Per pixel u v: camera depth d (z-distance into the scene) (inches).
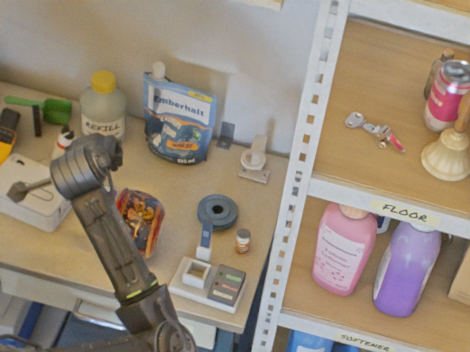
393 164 61.97
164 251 74.61
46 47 79.44
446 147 60.89
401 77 66.99
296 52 74.46
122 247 57.35
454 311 74.06
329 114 63.75
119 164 65.95
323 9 50.63
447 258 77.05
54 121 80.08
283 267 67.36
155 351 57.04
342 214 66.92
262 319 72.51
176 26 75.00
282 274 67.96
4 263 71.82
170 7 73.76
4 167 73.95
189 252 74.92
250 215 78.04
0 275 74.09
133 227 69.92
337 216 67.06
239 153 81.82
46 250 72.97
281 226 64.17
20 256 72.29
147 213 70.40
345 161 61.47
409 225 67.10
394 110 64.93
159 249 74.65
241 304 72.83
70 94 82.89
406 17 50.04
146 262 73.74
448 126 63.20
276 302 70.56
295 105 78.51
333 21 51.07
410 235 67.12
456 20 49.54
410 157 62.57
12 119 77.72
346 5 50.15
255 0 58.74
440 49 69.41
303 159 61.01
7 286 75.02
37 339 91.60
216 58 76.56
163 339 57.38
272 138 81.80
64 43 78.70
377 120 64.12
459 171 61.85
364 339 71.83
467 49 70.00
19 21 77.95
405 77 67.05
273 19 72.59
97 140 62.98
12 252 72.39
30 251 72.69
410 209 60.53
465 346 72.30
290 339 81.25
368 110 64.54
